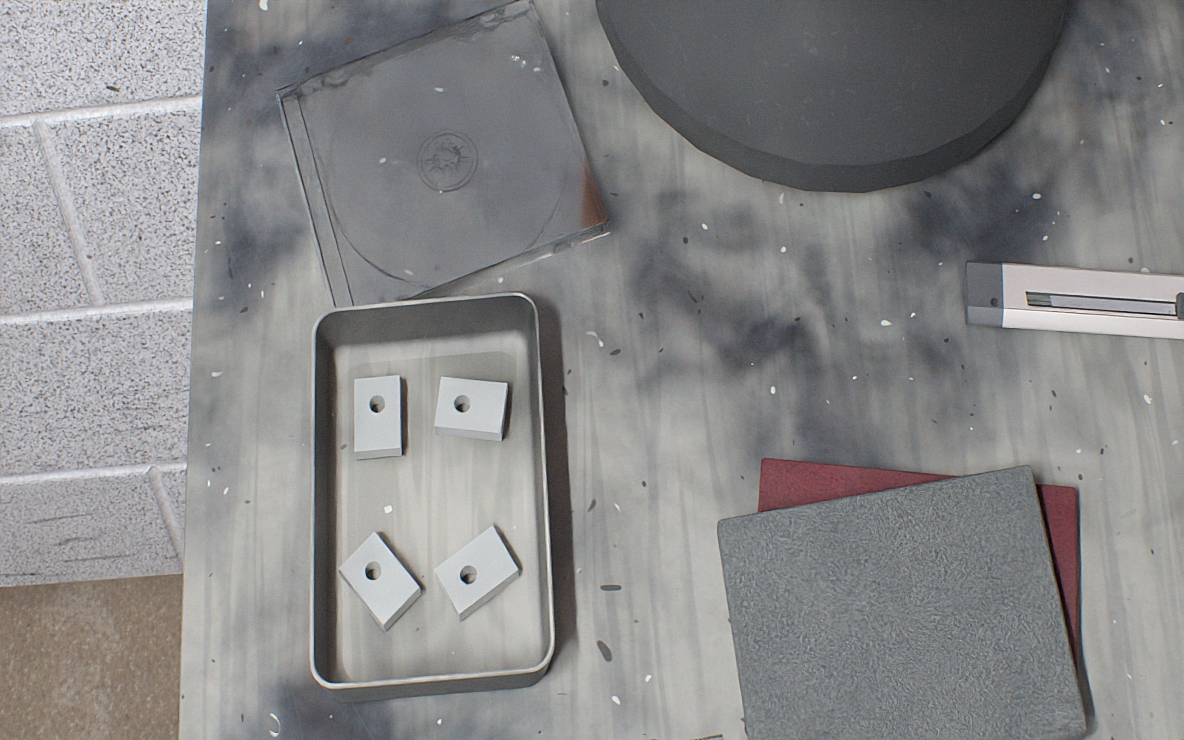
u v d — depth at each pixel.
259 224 1.016
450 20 1.070
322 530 0.926
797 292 0.989
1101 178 1.014
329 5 1.077
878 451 0.949
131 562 1.907
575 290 0.993
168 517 1.859
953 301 0.984
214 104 1.050
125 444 1.762
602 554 0.930
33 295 1.600
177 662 1.886
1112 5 1.063
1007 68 0.990
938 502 0.916
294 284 1.000
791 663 0.884
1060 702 0.871
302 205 1.020
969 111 0.986
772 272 0.995
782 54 0.963
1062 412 0.955
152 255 1.574
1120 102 1.035
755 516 0.916
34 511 1.830
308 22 1.072
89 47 1.399
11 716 1.865
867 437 0.953
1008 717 0.869
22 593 1.921
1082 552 0.923
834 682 0.879
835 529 0.912
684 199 1.015
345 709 0.900
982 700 0.873
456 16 1.071
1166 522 0.928
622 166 1.025
